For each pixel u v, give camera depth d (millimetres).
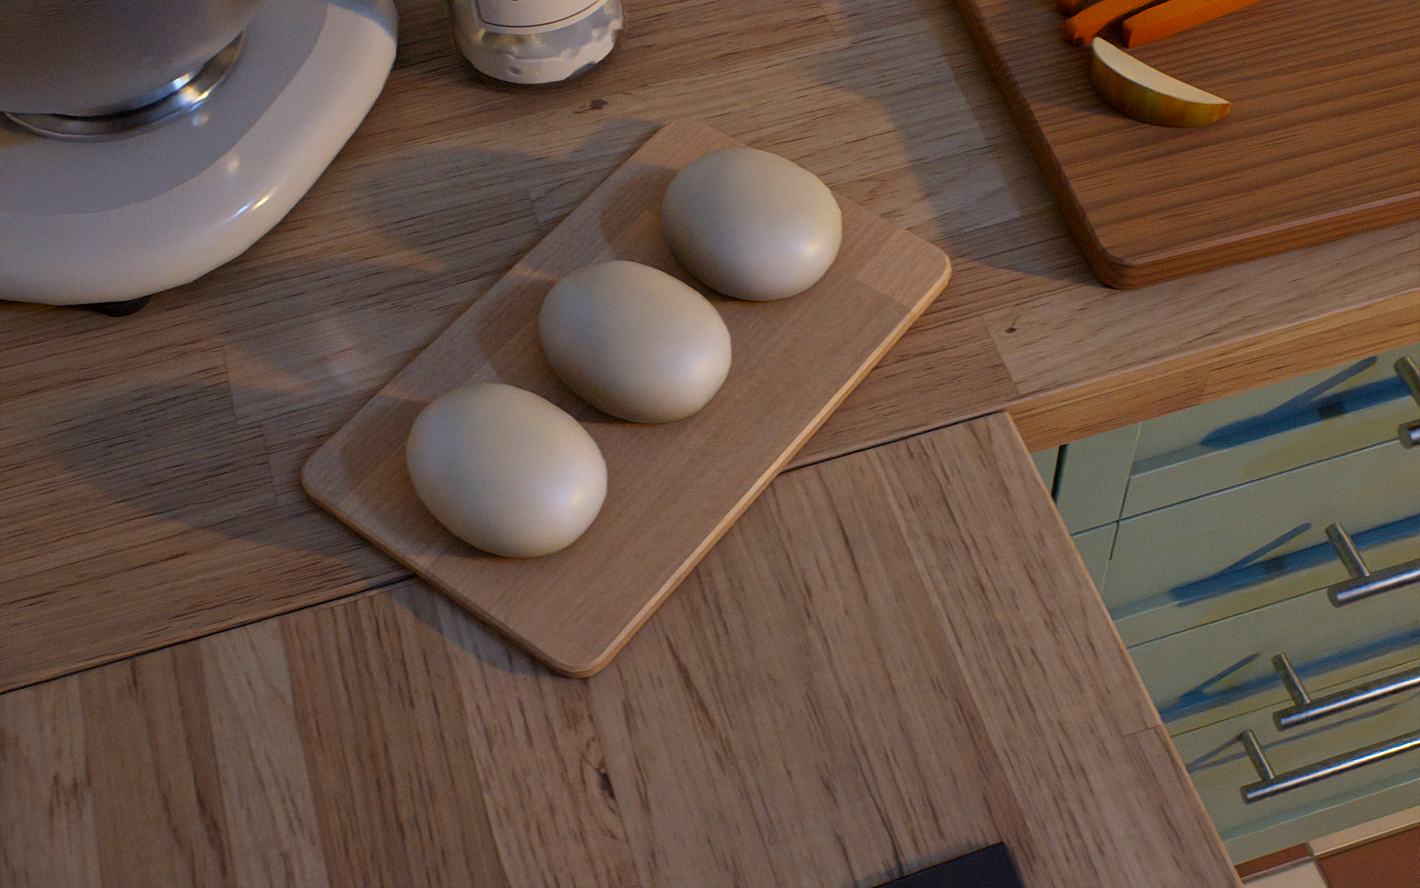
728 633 645
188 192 731
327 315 736
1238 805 1292
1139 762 611
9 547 678
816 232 706
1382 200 727
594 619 641
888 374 708
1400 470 933
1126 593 966
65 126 748
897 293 721
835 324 713
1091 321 720
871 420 696
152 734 631
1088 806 602
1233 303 722
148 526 681
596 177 774
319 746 626
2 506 688
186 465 696
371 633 651
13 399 718
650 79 807
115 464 698
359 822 609
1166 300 724
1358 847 1537
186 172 735
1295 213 724
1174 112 746
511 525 636
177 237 723
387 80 813
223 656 647
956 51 810
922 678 632
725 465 677
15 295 728
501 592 649
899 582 654
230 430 705
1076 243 743
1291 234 726
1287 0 795
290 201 751
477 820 608
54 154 744
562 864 598
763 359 705
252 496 687
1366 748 1147
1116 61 755
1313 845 1539
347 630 652
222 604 660
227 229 731
